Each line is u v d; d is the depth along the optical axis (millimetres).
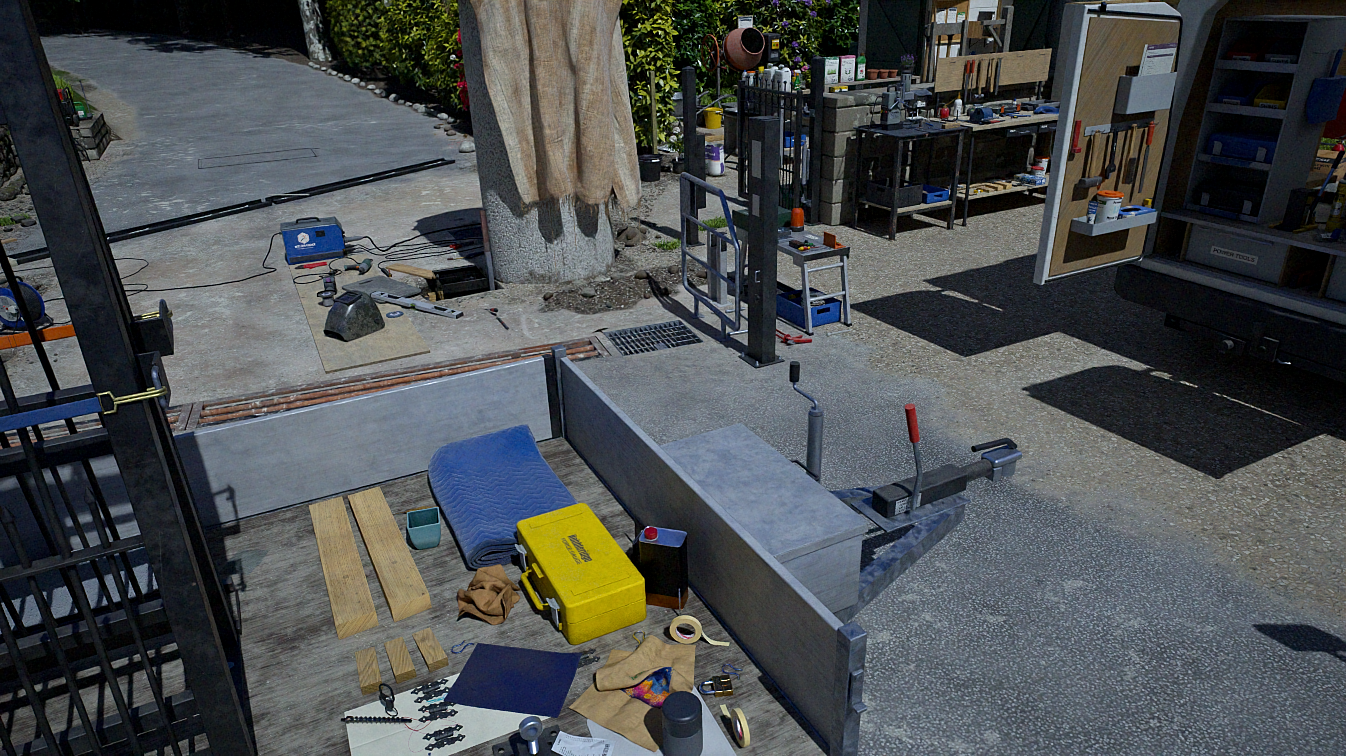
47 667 1924
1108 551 3247
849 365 4878
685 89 6688
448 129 13438
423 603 2139
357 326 5427
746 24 13462
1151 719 2516
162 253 7497
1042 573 3141
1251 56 4242
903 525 2617
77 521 1826
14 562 2307
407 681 1929
